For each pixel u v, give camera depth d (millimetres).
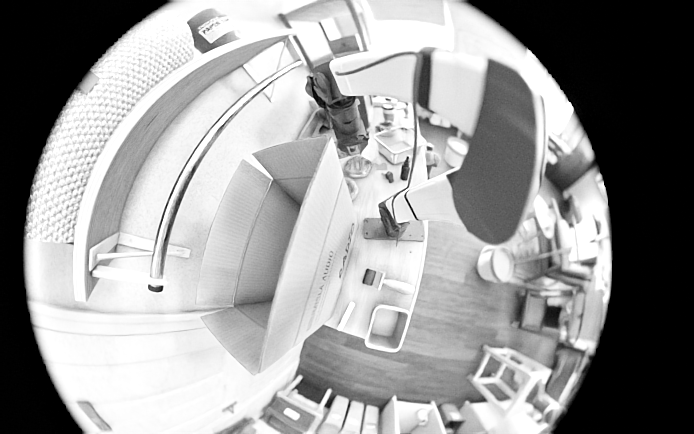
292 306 161
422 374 819
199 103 154
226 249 241
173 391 189
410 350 941
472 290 796
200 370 328
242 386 552
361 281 409
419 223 356
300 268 157
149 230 183
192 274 322
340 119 189
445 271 954
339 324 392
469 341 693
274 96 344
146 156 112
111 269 55
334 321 416
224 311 238
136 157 70
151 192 164
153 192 169
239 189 233
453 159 903
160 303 223
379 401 893
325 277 258
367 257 414
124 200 96
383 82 58
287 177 270
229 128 281
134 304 148
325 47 324
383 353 1033
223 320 211
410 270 358
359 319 389
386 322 354
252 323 235
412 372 868
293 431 639
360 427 651
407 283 355
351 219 336
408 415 642
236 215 244
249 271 302
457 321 810
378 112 490
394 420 550
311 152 185
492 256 589
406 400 784
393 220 279
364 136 239
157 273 122
